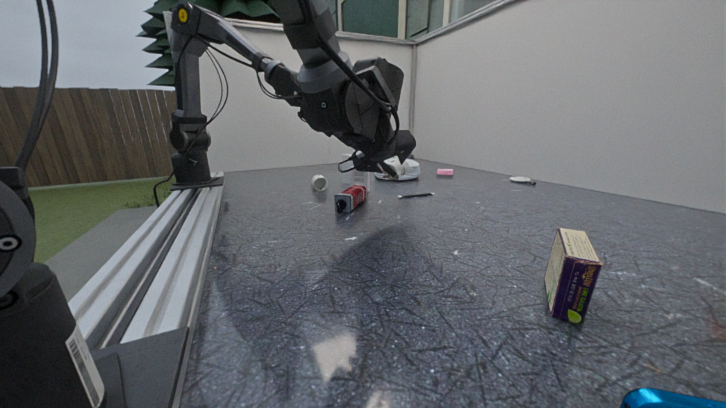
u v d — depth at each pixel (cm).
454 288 32.6
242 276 36.2
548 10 79.4
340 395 20.1
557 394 19.8
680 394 12.1
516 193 73.9
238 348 24.5
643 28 62.0
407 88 141.9
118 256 34.1
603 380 20.8
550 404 19.1
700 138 56.6
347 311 29.0
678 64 58.0
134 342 19.6
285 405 19.5
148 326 22.1
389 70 32.5
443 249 42.6
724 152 54.0
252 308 29.9
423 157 143.5
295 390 20.5
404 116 145.9
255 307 30.0
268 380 21.4
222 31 56.9
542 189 77.4
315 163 133.5
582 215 56.1
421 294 31.6
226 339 25.6
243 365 22.8
